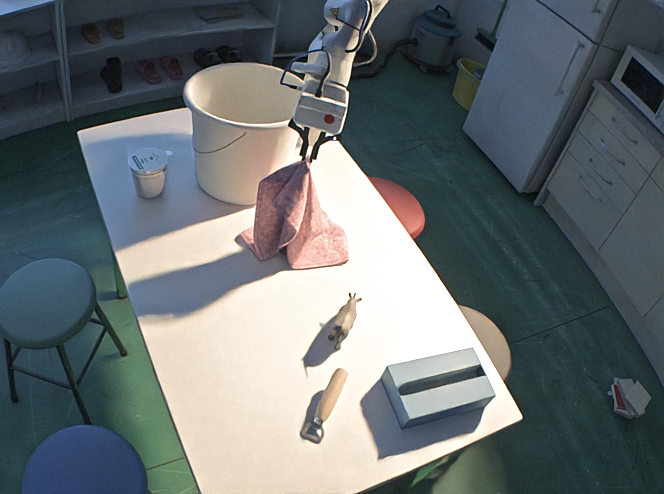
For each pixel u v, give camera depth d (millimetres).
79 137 1437
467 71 2823
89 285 1550
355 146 2665
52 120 2554
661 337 2073
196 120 1156
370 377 1150
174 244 1266
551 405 2052
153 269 1227
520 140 2441
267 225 1235
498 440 1954
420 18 2951
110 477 1298
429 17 2876
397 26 3146
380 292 1258
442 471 1877
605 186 2122
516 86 2291
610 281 2368
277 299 1219
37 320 1479
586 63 1815
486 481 1873
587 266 2483
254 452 1051
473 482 1867
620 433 2027
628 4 1482
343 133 2710
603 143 2022
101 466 1308
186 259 1248
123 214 1300
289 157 1258
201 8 2557
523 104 2306
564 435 1993
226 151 1175
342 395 1124
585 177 2223
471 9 2960
